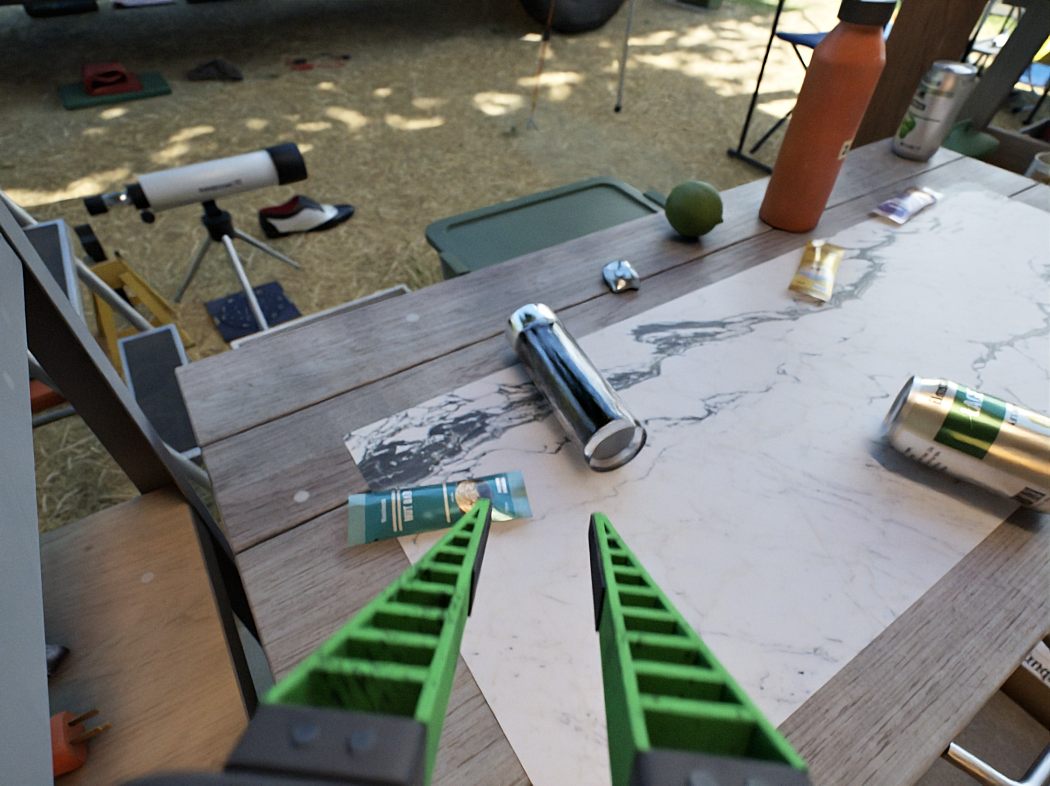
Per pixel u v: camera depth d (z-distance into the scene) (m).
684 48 3.530
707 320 0.571
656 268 0.638
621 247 0.667
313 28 3.628
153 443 0.469
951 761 0.313
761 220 0.723
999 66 1.697
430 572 0.156
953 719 0.318
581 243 0.671
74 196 1.973
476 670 0.329
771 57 3.411
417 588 0.146
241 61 3.102
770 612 0.359
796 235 0.699
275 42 3.378
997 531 0.406
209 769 0.377
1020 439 0.387
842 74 0.580
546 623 0.350
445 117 2.595
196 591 0.463
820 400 0.495
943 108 0.813
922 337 0.561
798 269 0.629
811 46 1.945
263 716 0.101
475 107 2.699
